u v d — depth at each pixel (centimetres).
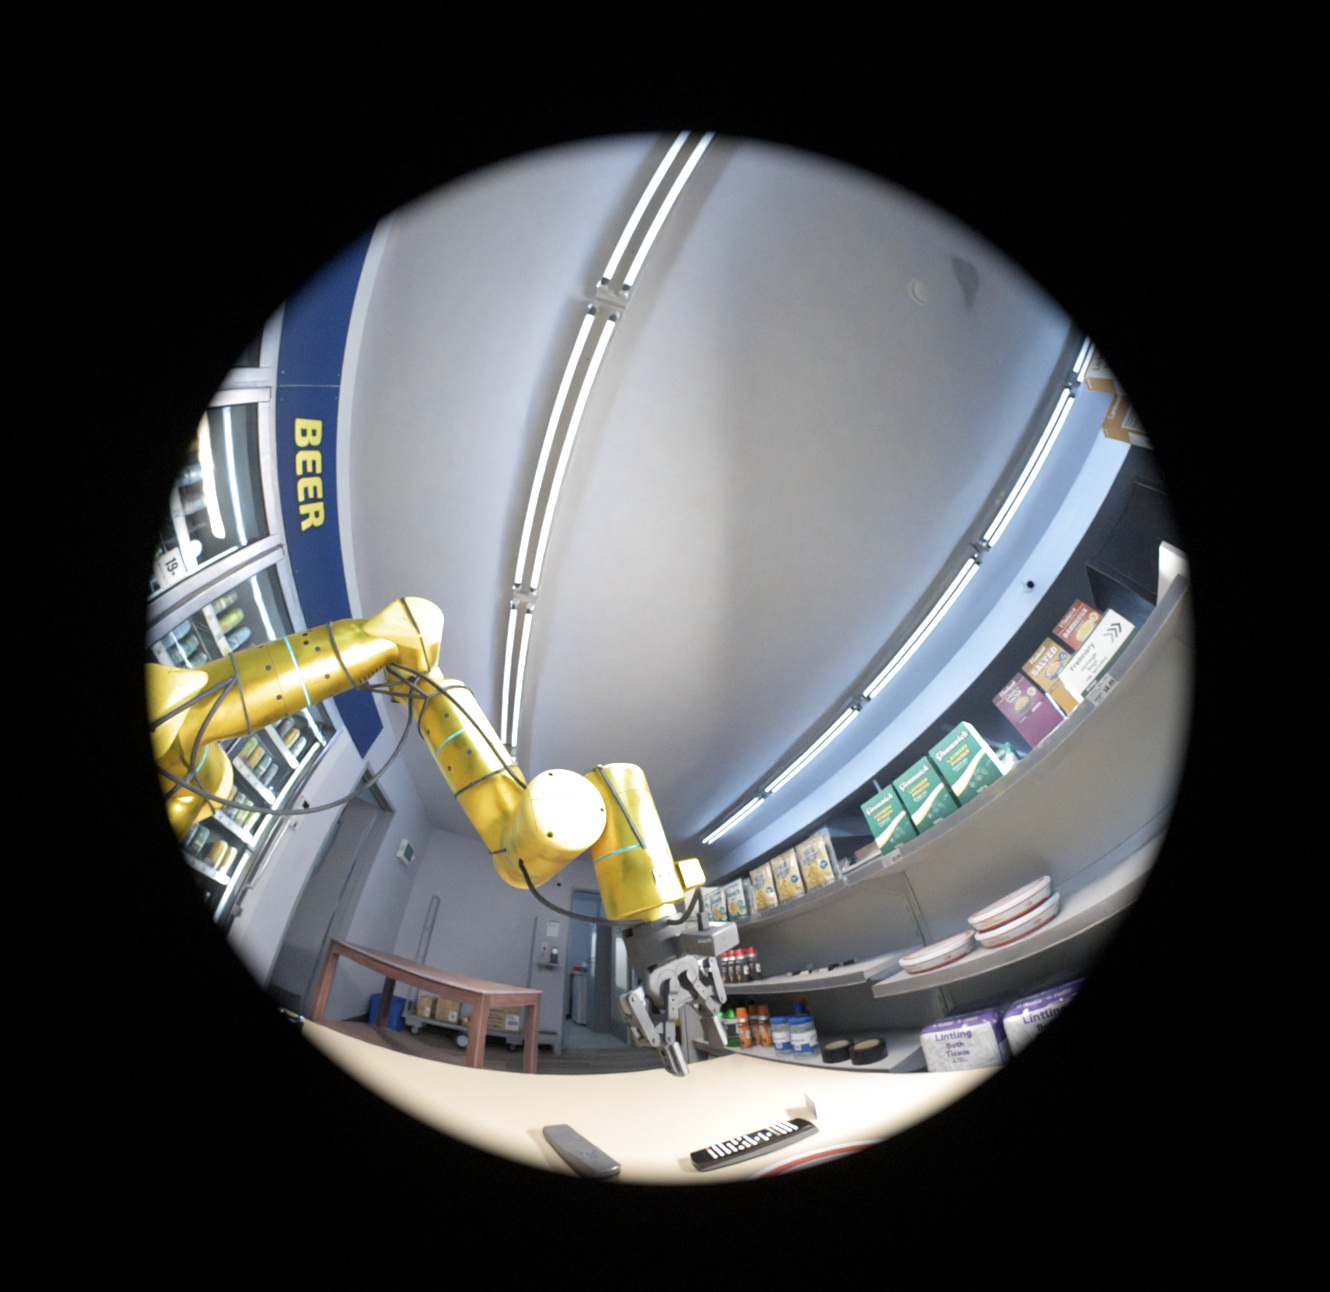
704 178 43.3
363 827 191.2
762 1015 85.1
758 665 187.2
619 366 92.3
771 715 216.7
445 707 40.4
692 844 363.9
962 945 43.3
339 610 121.8
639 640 170.7
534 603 147.5
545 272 65.4
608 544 137.4
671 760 241.5
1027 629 150.4
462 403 92.1
